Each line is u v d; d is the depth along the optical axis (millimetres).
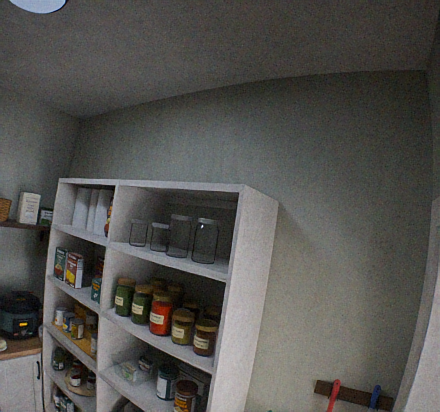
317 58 1030
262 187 1214
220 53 1115
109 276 1177
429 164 863
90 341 1354
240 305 907
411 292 836
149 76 1389
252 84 1325
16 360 1289
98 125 2031
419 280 828
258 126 1271
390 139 952
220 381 829
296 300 1056
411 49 810
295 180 1139
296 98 1188
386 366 827
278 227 1147
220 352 809
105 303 1159
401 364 800
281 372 1030
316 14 781
